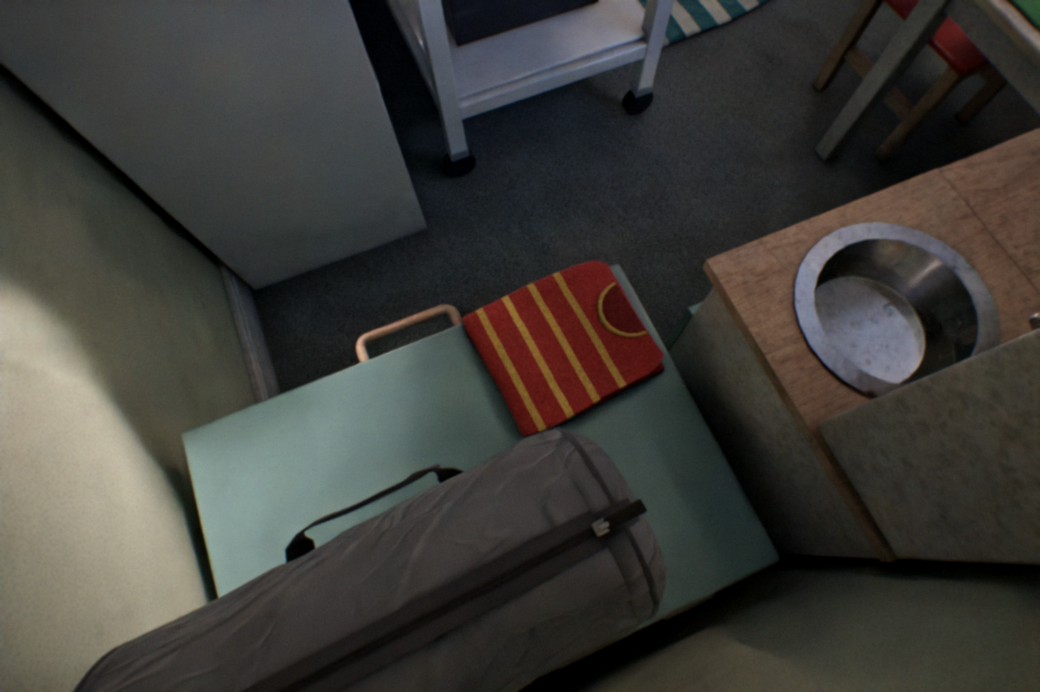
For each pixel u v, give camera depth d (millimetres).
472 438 632
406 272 1181
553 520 345
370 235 1155
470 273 1181
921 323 608
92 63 649
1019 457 322
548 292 673
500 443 631
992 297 556
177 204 882
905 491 428
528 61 1092
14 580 410
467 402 646
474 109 1087
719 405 696
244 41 697
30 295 545
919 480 408
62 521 473
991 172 607
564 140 1299
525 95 1110
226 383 901
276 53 728
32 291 550
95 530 505
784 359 533
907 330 607
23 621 404
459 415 641
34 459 471
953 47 1044
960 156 1289
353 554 369
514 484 368
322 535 596
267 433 633
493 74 1080
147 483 604
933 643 350
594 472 361
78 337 590
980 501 362
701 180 1263
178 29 654
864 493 479
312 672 315
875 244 582
